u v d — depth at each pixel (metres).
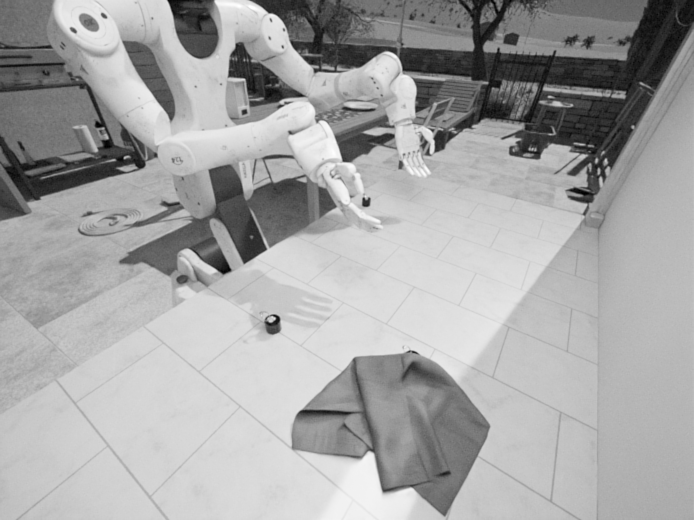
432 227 0.950
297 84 1.028
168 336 0.581
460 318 0.645
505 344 0.594
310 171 0.656
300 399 0.490
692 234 0.438
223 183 0.967
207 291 0.684
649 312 0.463
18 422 0.447
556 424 0.472
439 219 0.994
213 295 0.674
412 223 0.966
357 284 0.721
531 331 0.623
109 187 2.788
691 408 0.307
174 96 0.822
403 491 0.396
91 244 2.060
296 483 0.399
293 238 0.872
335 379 0.508
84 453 0.418
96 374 0.512
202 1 0.733
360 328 0.613
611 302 0.624
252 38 0.851
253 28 0.826
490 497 0.394
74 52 0.578
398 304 0.672
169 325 0.602
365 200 1.032
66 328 1.488
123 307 1.612
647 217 0.626
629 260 0.624
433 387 0.505
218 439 0.438
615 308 0.592
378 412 0.457
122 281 1.774
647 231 0.597
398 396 0.479
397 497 0.390
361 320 0.630
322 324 0.618
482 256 0.833
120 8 0.598
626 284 0.589
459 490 0.396
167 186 2.850
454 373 0.538
